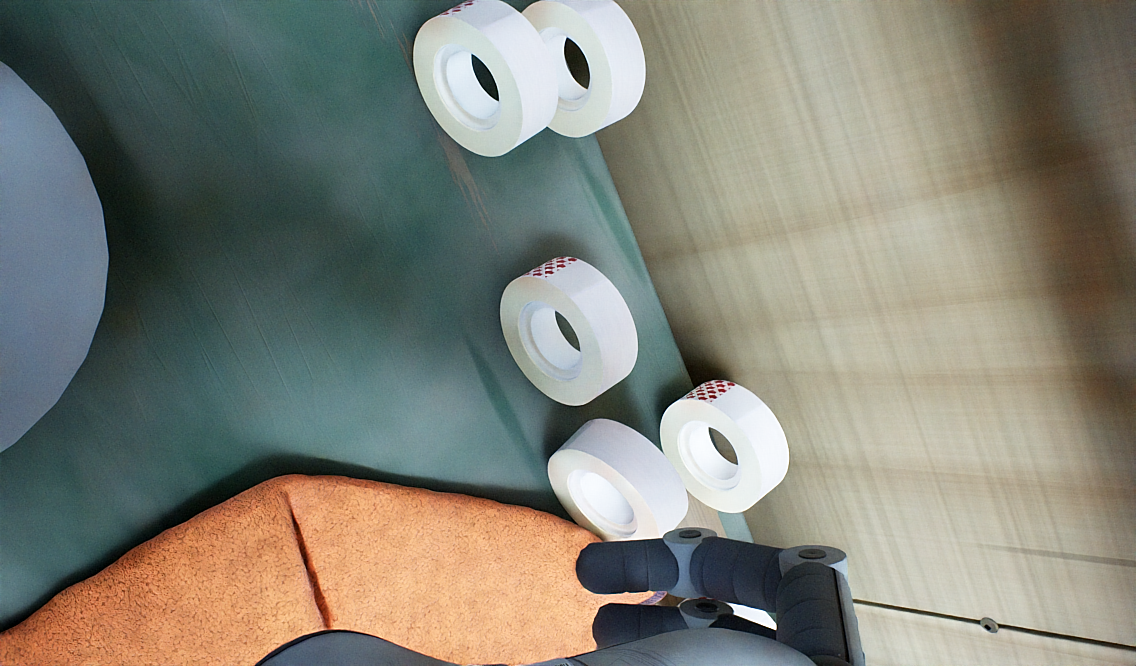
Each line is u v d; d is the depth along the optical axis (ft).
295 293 1.173
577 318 1.226
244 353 1.132
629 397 1.480
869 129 1.270
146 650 1.017
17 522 0.984
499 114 1.232
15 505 0.983
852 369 1.455
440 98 1.272
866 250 1.351
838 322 1.435
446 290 1.299
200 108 1.118
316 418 1.180
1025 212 1.180
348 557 1.169
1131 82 1.043
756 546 0.866
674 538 0.910
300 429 1.167
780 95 1.337
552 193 1.415
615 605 0.903
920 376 1.380
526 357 1.333
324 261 1.198
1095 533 1.301
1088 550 1.319
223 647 1.039
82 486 1.021
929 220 1.268
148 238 1.076
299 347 1.172
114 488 1.040
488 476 1.321
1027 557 1.390
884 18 1.194
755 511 1.732
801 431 1.577
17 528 0.983
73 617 0.979
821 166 1.342
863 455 1.511
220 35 1.137
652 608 0.899
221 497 1.106
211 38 1.131
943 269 1.285
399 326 1.254
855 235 1.352
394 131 1.267
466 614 1.268
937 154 1.223
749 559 0.855
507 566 1.288
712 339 1.622
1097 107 1.076
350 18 1.239
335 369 1.198
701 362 1.662
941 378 1.358
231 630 1.039
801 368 1.520
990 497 1.388
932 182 1.243
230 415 1.118
